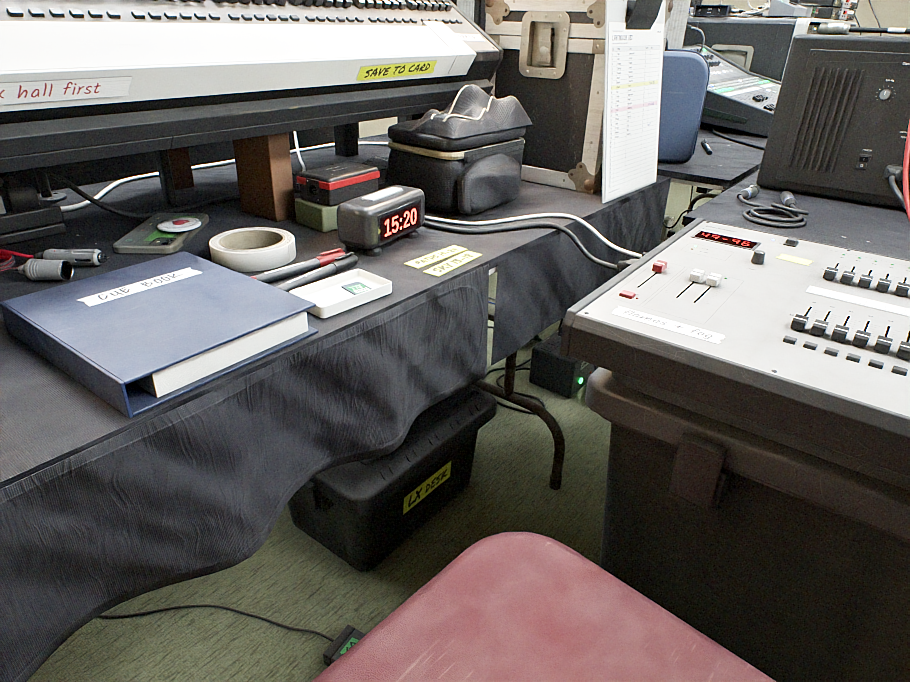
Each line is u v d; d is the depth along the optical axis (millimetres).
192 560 541
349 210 781
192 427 506
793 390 568
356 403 671
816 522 672
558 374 1870
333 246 841
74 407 488
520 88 1146
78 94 599
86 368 495
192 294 609
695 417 700
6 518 418
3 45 558
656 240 1314
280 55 757
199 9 752
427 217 959
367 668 578
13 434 455
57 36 598
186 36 693
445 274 759
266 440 592
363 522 1192
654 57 1112
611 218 1084
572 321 690
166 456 494
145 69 630
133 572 519
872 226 989
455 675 574
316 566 1287
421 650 595
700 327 664
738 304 715
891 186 998
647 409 721
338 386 650
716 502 707
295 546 1334
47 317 556
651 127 1160
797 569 710
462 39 1063
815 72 1073
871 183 1081
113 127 639
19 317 558
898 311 699
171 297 601
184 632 1143
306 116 834
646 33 1070
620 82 1032
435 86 1022
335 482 1148
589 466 1598
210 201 1001
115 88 622
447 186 951
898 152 1043
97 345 512
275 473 615
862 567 666
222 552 553
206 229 894
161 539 516
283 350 578
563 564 694
